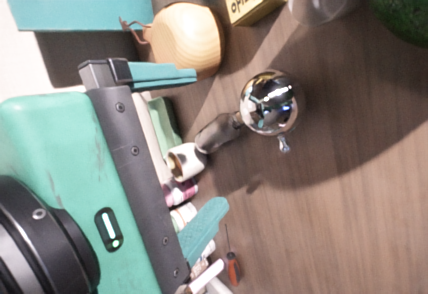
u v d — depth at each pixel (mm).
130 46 453
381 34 144
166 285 106
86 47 403
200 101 331
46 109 68
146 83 124
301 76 195
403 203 165
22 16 256
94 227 78
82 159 77
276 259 311
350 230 207
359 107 167
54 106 71
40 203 66
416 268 173
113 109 90
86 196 77
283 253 295
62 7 277
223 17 243
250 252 360
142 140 101
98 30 313
